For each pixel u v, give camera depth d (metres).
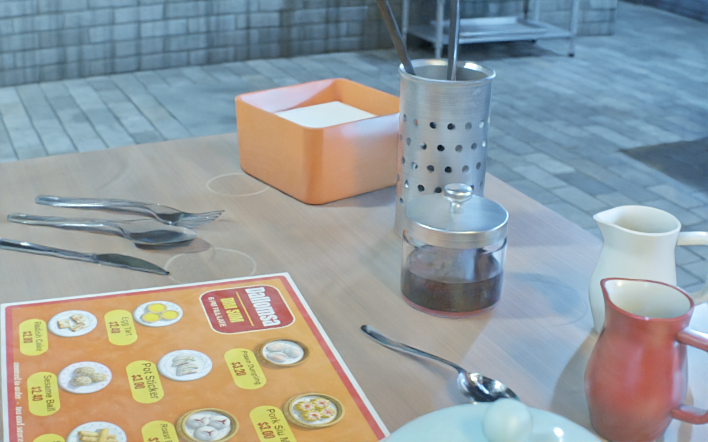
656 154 3.440
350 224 0.811
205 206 0.835
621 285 0.539
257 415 0.545
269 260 0.740
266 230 0.792
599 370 0.521
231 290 0.688
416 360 0.612
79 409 0.538
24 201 0.830
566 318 0.670
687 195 3.066
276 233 0.788
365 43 4.736
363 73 4.352
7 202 0.826
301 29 4.556
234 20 4.389
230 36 4.404
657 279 0.611
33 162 0.924
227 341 0.621
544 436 0.379
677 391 0.512
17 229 0.773
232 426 0.533
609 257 0.621
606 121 3.804
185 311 0.656
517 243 0.787
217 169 0.922
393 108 0.916
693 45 5.328
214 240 0.770
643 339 0.501
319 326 0.645
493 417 0.361
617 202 2.978
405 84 0.742
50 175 0.892
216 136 1.015
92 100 3.825
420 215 0.661
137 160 0.938
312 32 4.586
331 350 0.617
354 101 0.958
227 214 0.820
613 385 0.513
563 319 0.668
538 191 3.040
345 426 0.539
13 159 3.149
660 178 3.203
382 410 0.557
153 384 0.568
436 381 0.589
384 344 0.624
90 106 3.746
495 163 3.272
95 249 0.744
